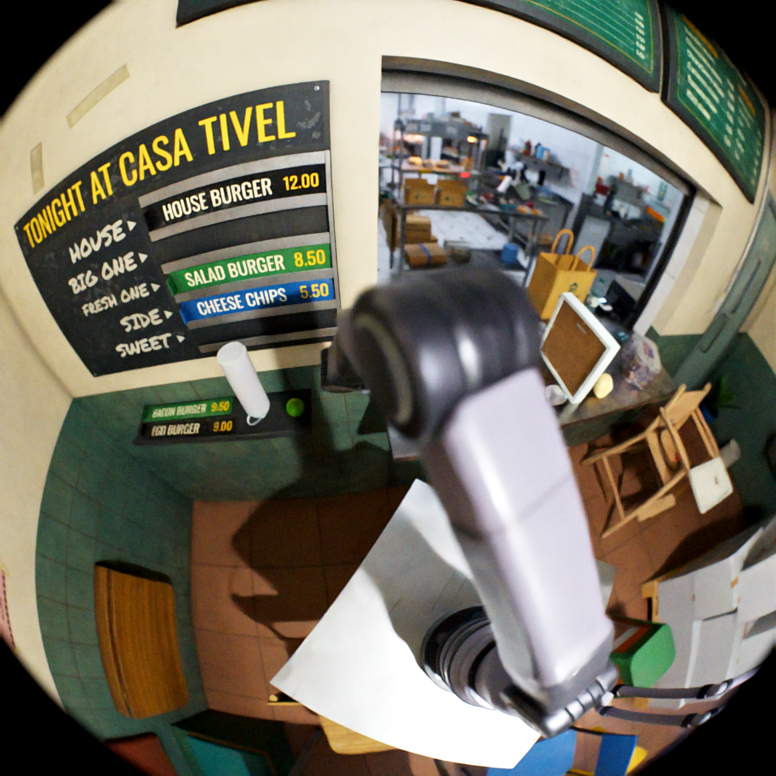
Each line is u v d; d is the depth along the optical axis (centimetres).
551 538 11.6
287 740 51.5
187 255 44.8
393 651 39.5
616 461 167.8
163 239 40.6
